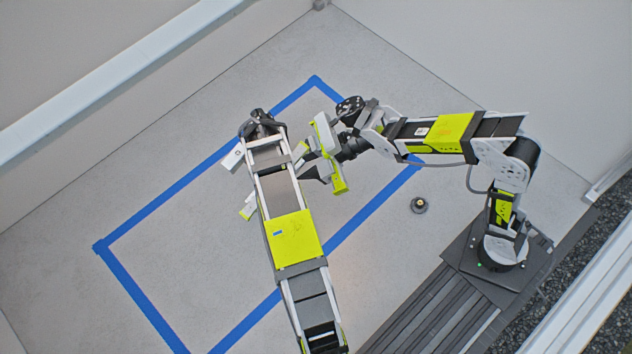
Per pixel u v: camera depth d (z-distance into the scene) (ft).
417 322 3.528
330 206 4.008
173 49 1.618
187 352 3.511
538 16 3.299
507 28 3.572
